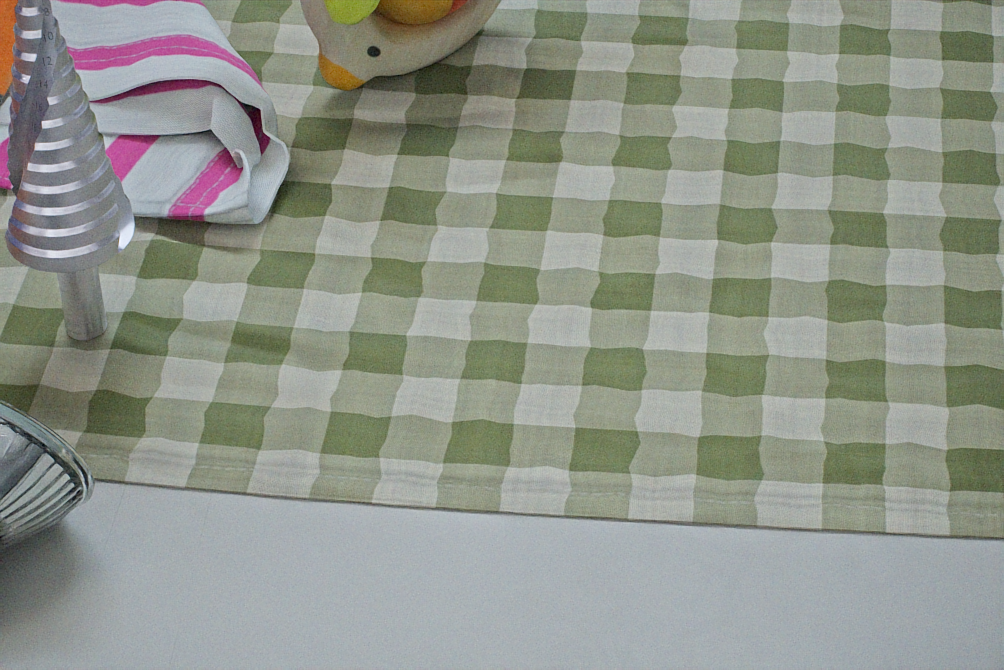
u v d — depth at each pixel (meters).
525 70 0.677
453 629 0.522
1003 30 0.686
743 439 0.563
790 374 0.579
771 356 0.584
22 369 0.589
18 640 0.523
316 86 0.675
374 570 0.536
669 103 0.663
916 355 0.583
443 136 0.655
